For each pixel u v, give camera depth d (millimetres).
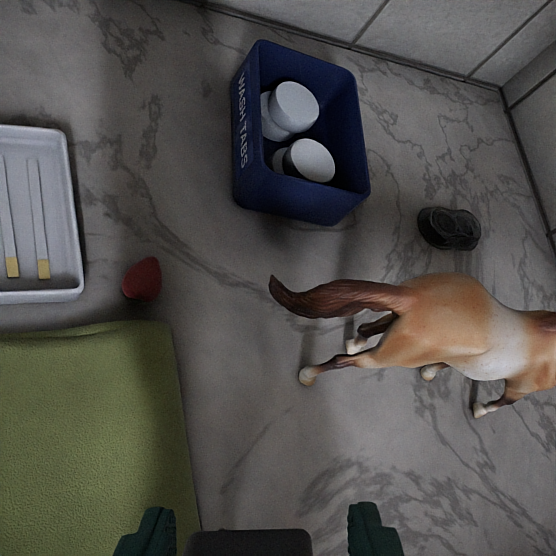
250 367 413
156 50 485
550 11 606
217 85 501
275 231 469
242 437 391
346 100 511
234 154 468
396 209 543
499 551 449
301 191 443
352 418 435
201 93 489
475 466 470
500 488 473
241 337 419
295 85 496
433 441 461
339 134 512
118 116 443
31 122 409
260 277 446
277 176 425
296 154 466
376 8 568
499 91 705
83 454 331
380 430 442
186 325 403
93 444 333
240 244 449
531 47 650
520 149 675
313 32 583
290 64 496
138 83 464
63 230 385
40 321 360
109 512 325
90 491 327
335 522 398
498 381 517
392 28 594
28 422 329
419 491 437
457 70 666
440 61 648
